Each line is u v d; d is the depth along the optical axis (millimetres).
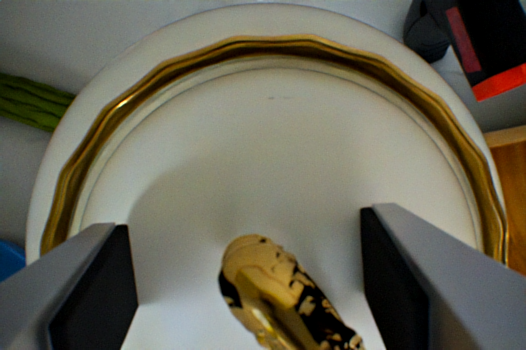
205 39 120
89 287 71
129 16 503
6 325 58
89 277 73
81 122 121
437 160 107
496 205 113
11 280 70
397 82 112
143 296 96
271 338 70
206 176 96
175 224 95
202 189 95
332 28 124
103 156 111
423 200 100
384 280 76
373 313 87
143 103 113
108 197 103
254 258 71
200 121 100
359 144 99
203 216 94
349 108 102
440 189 104
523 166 474
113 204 101
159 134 102
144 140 103
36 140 501
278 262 71
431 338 63
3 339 55
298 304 70
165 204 96
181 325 95
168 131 102
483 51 339
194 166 97
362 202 95
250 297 69
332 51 110
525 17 339
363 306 94
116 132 113
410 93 113
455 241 73
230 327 93
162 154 100
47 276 71
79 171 111
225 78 108
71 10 505
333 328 74
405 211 88
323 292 92
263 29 120
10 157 502
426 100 112
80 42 504
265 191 94
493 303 55
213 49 109
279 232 93
